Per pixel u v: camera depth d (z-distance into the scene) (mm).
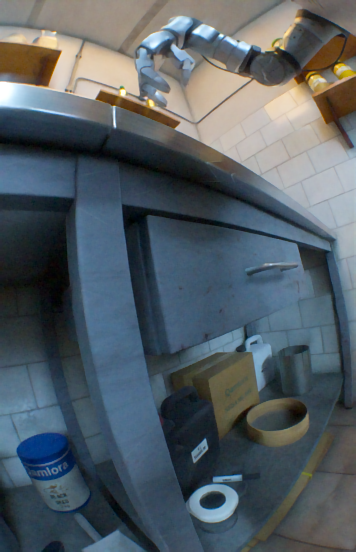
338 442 555
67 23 695
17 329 520
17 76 537
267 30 856
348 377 761
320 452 531
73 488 314
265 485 346
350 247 814
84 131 134
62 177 140
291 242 450
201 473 428
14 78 538
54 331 542
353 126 696
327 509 277
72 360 613
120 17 795
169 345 179
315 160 889
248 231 326
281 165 1038
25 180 119
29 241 292
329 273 901
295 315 1042
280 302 338
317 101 642
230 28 1008
